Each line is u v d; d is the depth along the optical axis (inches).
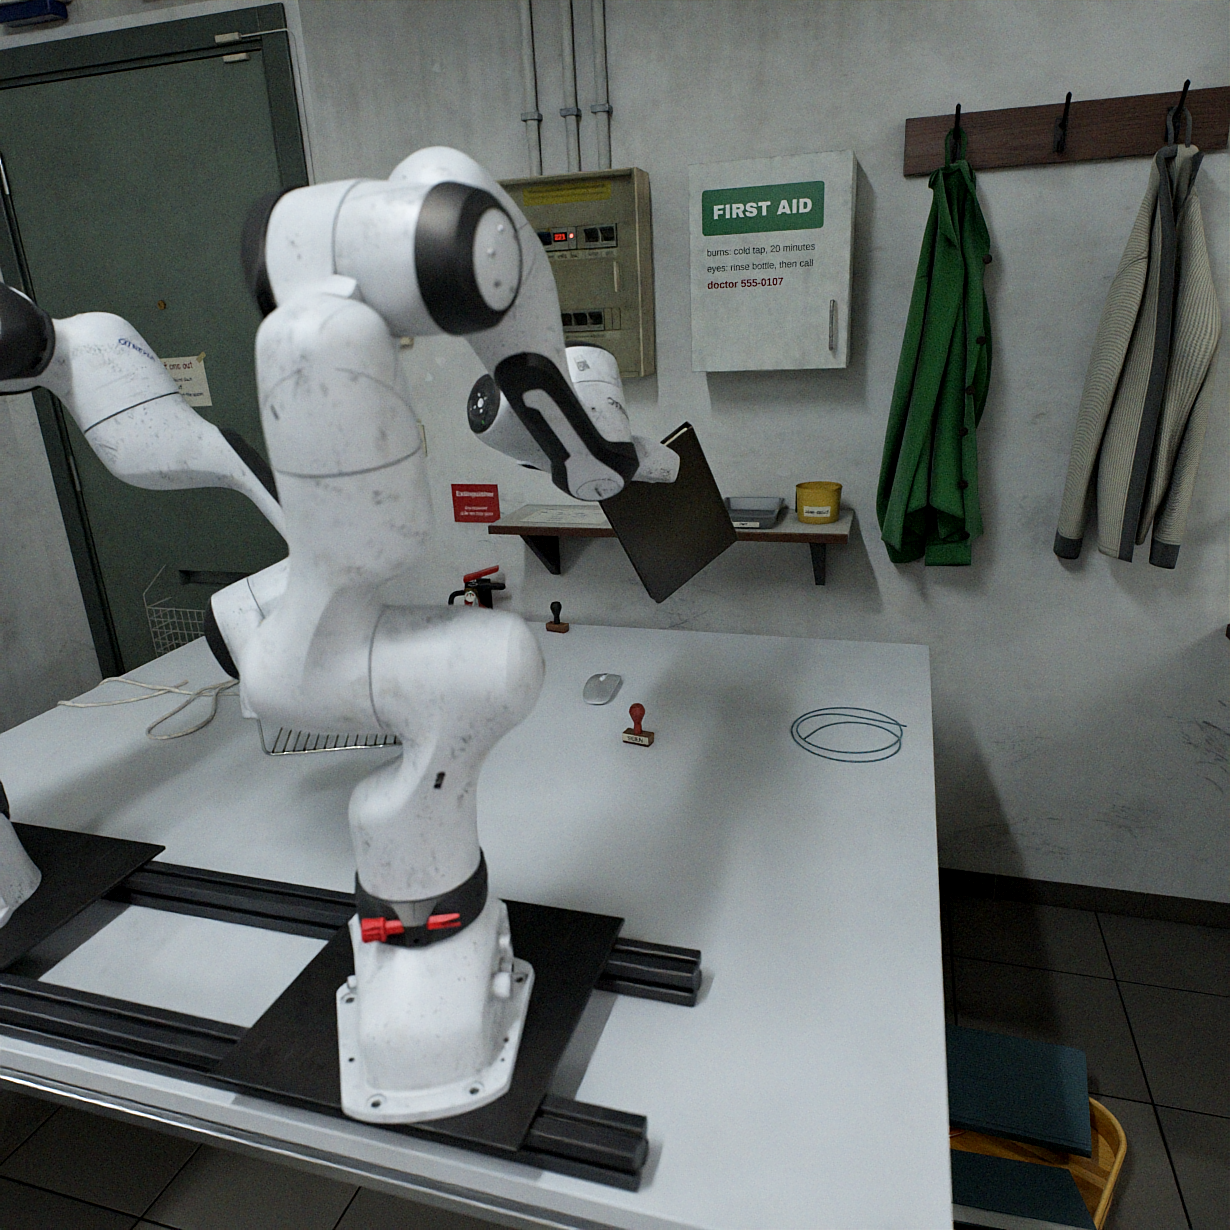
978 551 79.34
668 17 72.94
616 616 91.50
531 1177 29.04
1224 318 68.70
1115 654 78.82
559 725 60.51
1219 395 70.40
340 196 25.35
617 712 62.02
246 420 96.64
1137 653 78.27
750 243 71.61
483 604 95.30
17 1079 36.64
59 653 113.53
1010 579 79.33
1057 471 75.46
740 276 72.62
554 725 60.55
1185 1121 64.77
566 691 65.84
